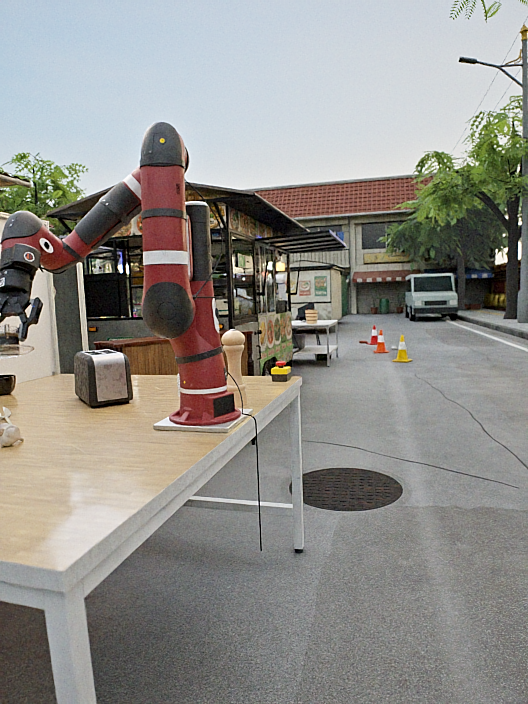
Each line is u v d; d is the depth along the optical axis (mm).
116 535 767
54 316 2468
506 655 1513
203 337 1360
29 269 1131
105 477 991
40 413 1601
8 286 1091
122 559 800
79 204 4410
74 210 4533
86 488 934
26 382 2266
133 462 1080
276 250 6436
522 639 1581
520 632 1616
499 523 2410
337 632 1670
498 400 5121
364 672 1479
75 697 680
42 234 1195
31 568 657
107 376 1655
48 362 2450
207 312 1359
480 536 2291
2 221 2156
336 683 1440
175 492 968
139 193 1276
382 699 1370
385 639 1623
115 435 1306
